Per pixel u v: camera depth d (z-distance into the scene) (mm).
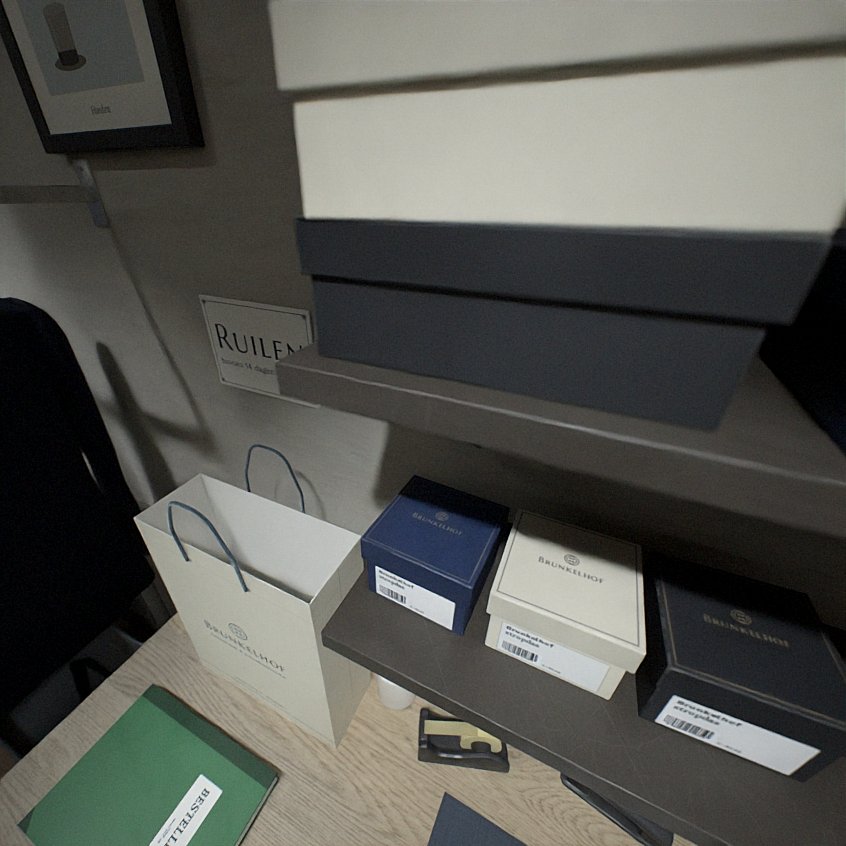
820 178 133
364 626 416
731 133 136
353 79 168
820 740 275
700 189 146
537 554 389
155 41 423
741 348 160
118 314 732
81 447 831
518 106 154
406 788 626
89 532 857
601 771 313
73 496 812
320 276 232
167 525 636
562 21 136
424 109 167
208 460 835
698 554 449
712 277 150
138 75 457
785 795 300
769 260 141
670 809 293
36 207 691
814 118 127
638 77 138
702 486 171
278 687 649
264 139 447
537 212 169
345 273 219
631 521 467
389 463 600
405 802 612
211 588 574
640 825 558
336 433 621
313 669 546
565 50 139
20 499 722
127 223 609
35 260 771
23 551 750
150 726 677
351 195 195
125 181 570
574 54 139
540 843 574
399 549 394
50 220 691
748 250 142
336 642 404
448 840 574
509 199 171
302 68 173
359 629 413
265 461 743
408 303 215
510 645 381
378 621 421
